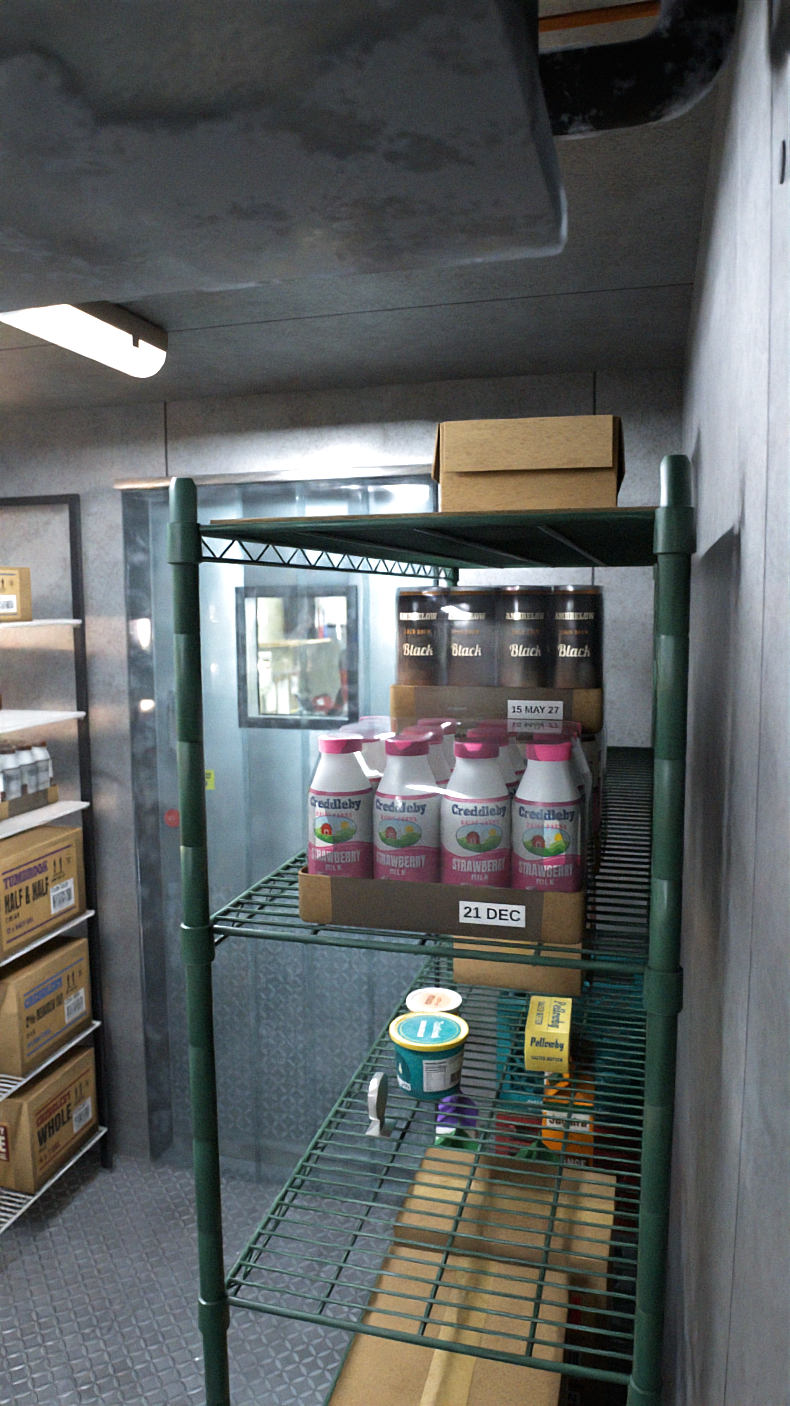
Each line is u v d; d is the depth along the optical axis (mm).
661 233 1389
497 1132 1237
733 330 792
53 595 2733
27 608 2389
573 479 1407
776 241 510
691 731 1478
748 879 606
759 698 570
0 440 2728
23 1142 2425
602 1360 1233
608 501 1400
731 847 734
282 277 571
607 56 547
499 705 1034
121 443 2622
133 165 411
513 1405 1003
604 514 754
